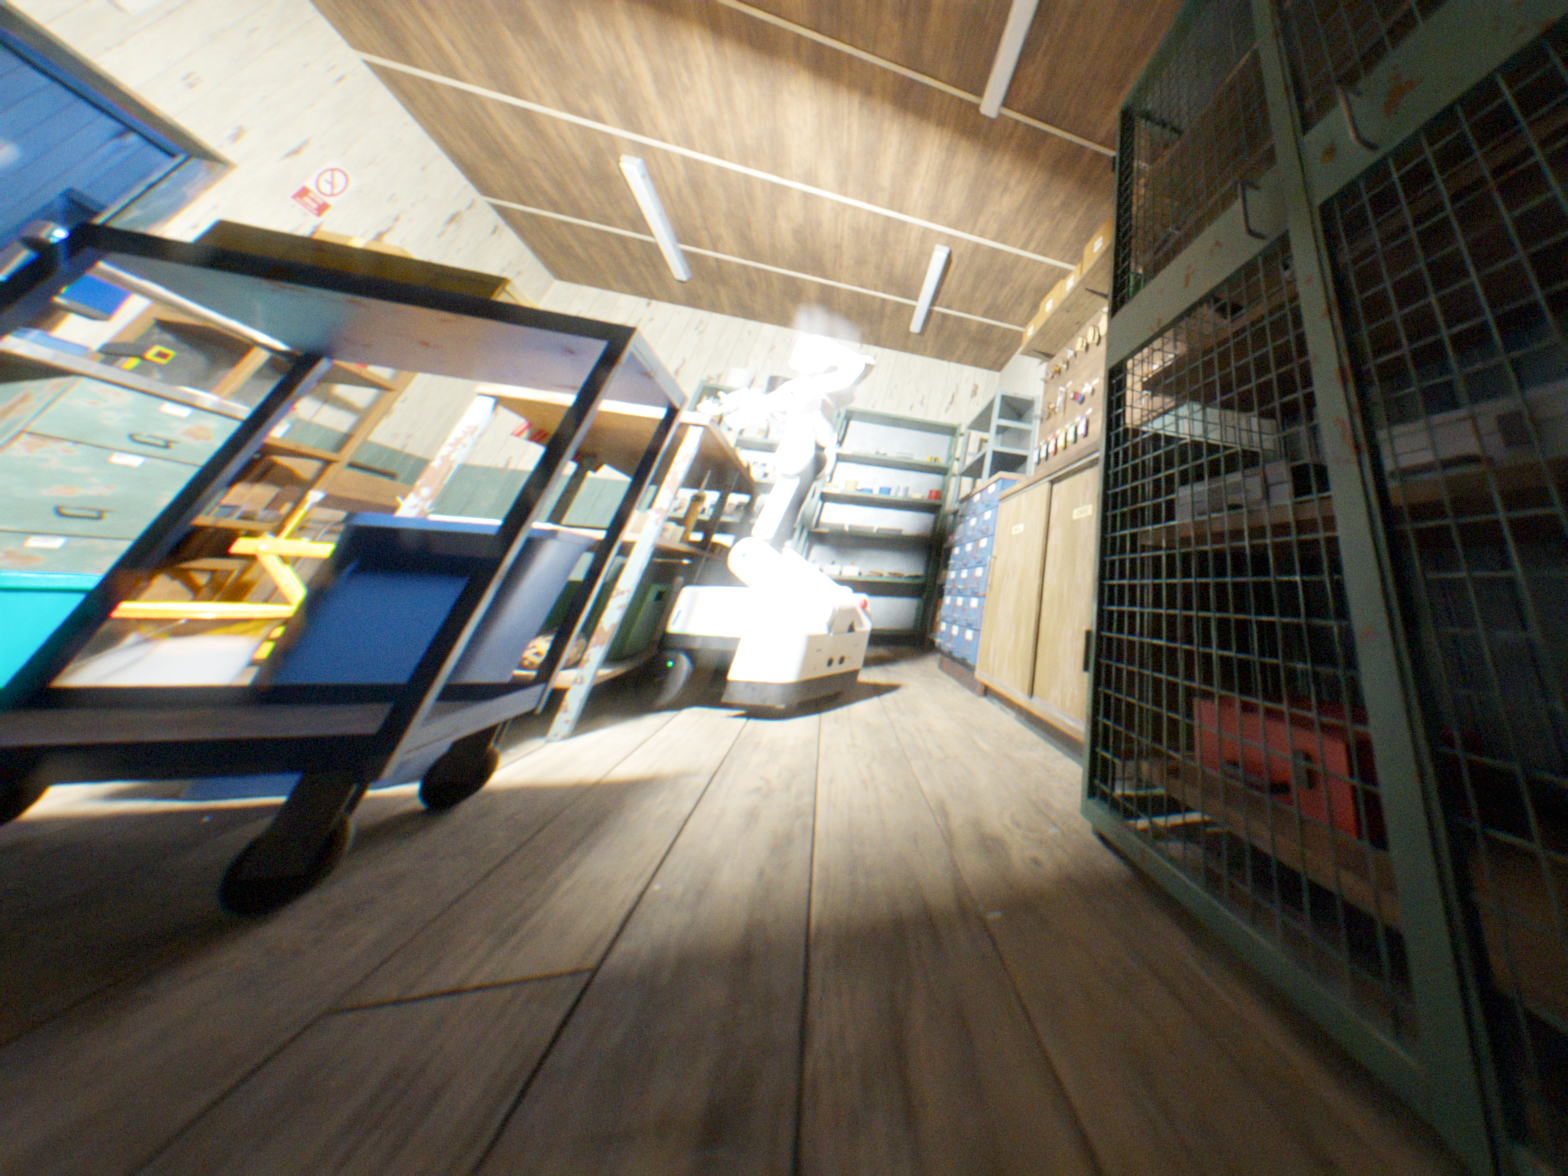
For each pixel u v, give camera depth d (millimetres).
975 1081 477
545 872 778
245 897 649
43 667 877
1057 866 870
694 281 4506
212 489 1035
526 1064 473
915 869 837
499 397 1648
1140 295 1374
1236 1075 497
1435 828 470
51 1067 448
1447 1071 417
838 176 3280
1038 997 582
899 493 4739
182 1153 389
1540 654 927
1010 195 3366
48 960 565
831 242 3910
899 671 2912
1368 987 623
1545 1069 521
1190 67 1857
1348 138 804
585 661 1474
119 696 903
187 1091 434
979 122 2858
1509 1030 568
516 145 3165
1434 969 441
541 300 4485
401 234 3132
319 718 885
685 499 4198
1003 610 2158
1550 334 1040
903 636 4560
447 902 697
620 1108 438
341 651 1076
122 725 799
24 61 2514
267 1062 470
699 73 2660
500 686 1086
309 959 585
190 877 723
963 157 3091
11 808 800
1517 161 674
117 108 2814
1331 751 770
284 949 598
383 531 1160
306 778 699
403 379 2950
